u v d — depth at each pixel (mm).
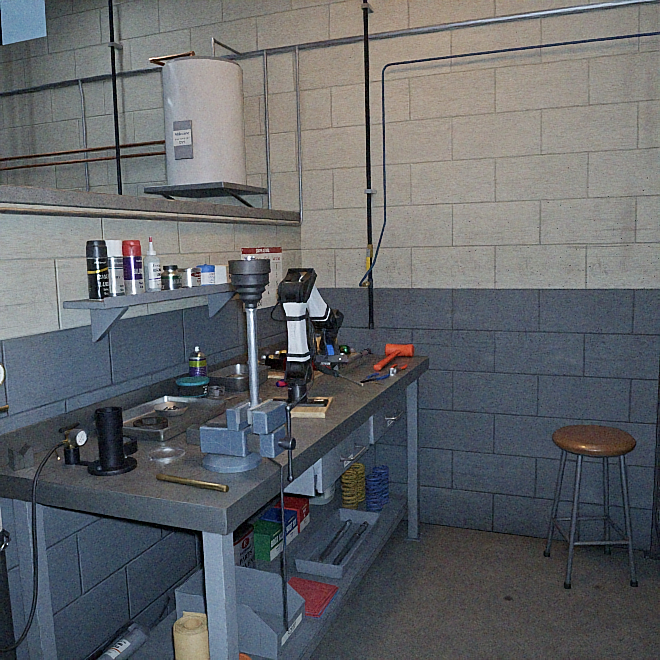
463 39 2961
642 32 2692
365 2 3025
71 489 1489
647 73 2706
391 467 3352
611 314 2877
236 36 3371
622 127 2767
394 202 3175
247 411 1525
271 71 3324
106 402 1989
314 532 2798
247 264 1489
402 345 3094
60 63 3805
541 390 3029
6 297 1648
